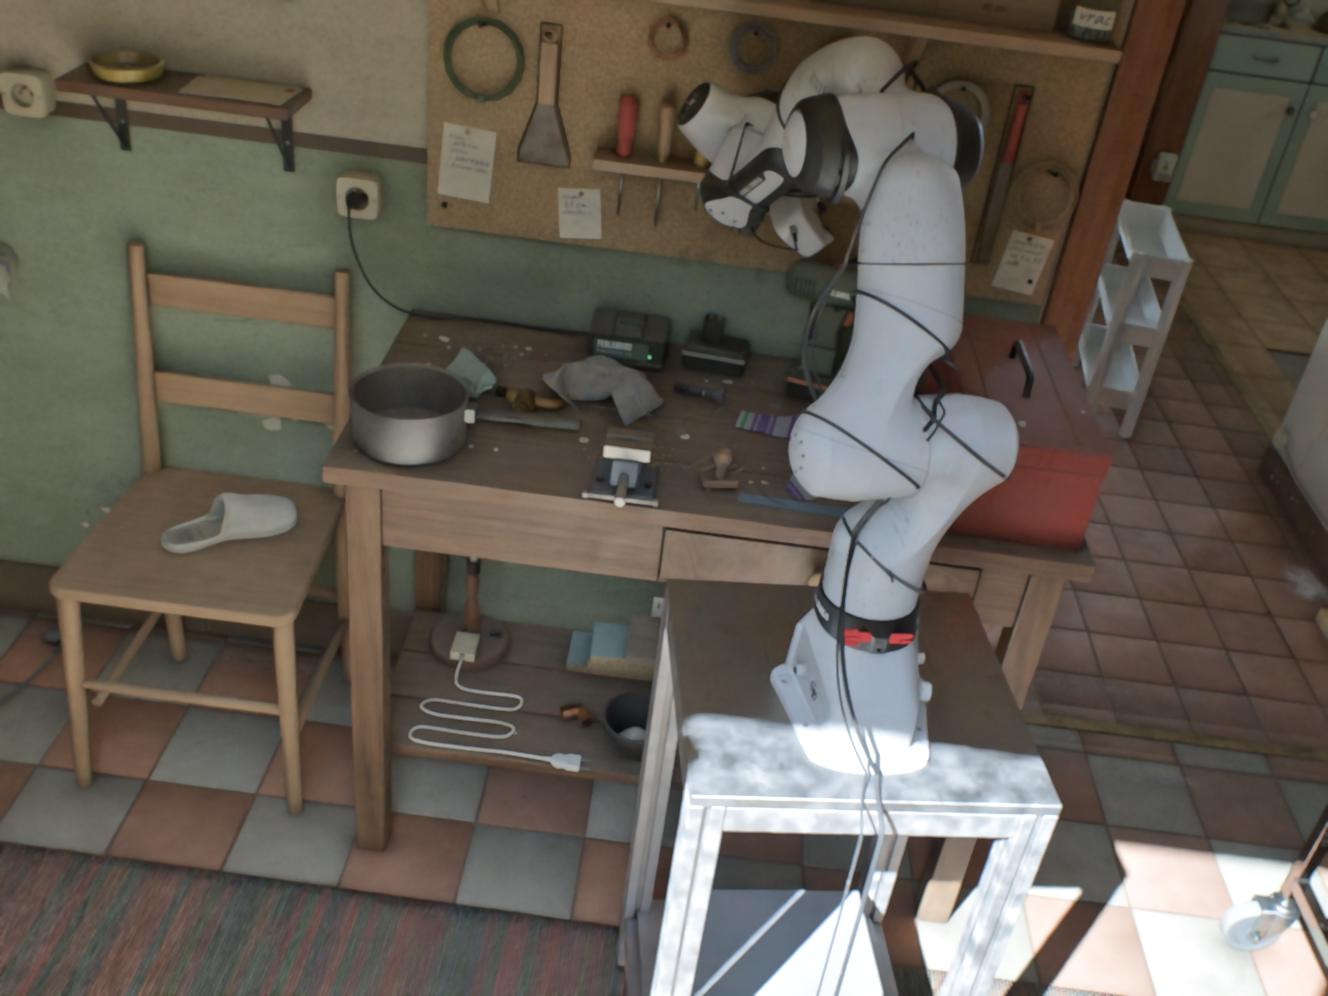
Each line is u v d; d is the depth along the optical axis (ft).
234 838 7.305
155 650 8.536
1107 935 7.405
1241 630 10.121
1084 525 5.873
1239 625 10.176
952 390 6.254
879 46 4.585
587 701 7.620
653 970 6.260
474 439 6.193
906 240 4.186
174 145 6.930
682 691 4.930
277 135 6.860
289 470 8.011
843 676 4.412
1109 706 9.152
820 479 4.300
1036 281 6.958
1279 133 17.309
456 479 5.879
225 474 7.678
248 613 6.634
